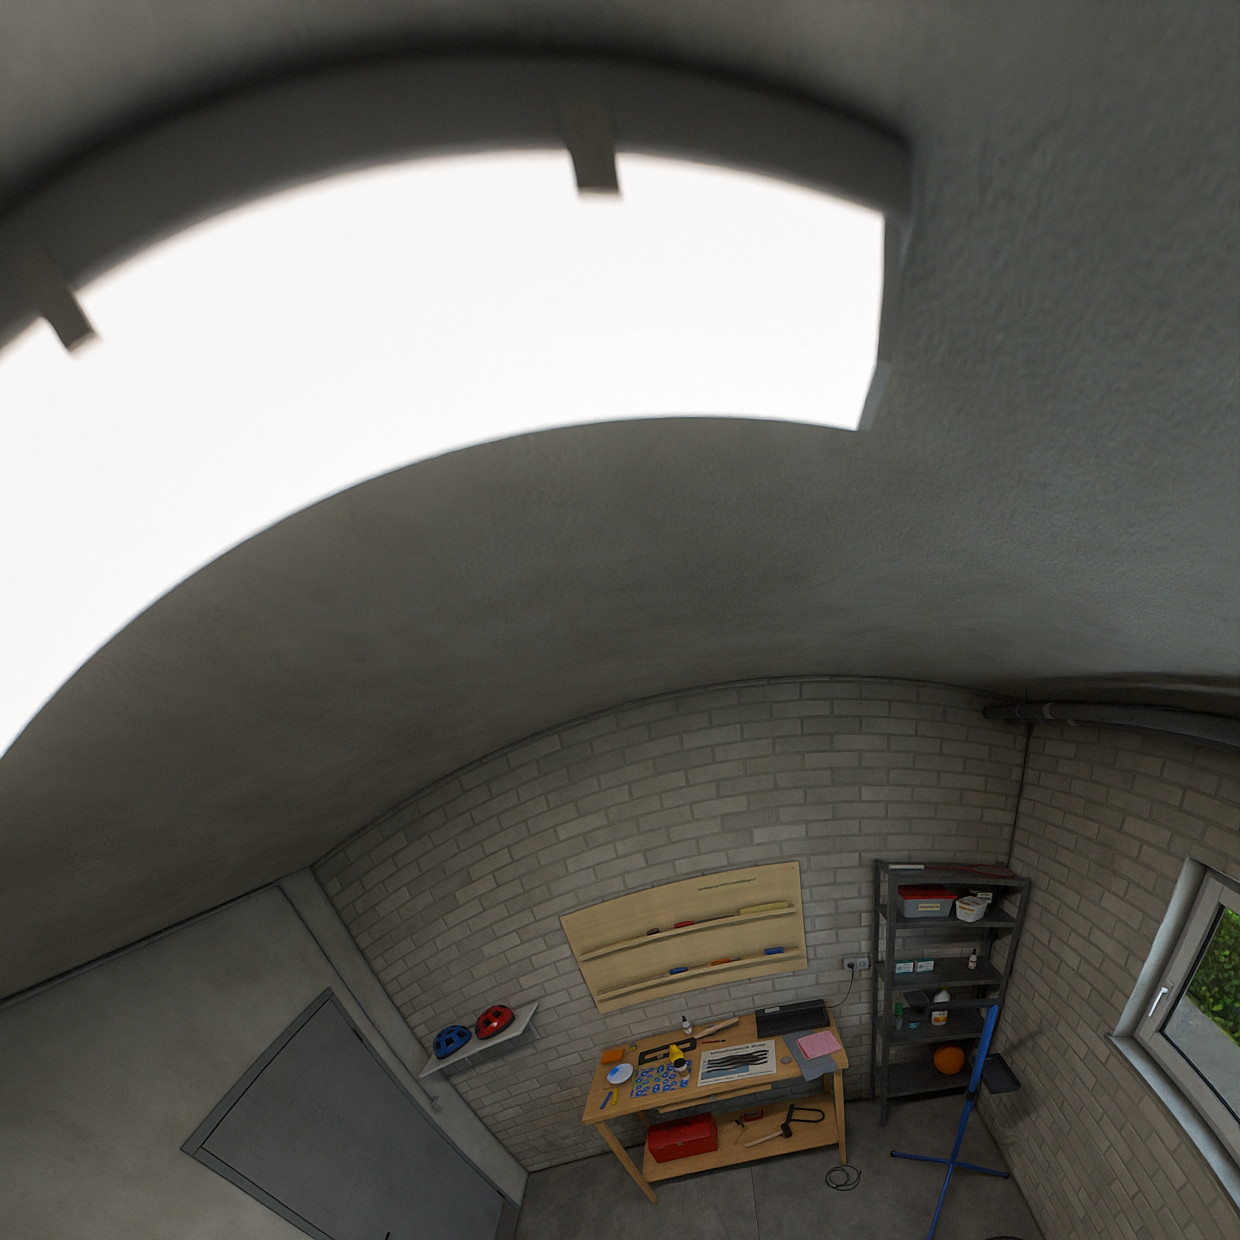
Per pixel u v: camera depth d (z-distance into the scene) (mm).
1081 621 294
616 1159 2730
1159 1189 1442
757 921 1790
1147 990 1339
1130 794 935
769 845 1505
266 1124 534
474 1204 1946
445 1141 1726
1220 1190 1141
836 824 1493
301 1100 701
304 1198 713
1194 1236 1286
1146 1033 1437
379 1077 1183
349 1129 988
